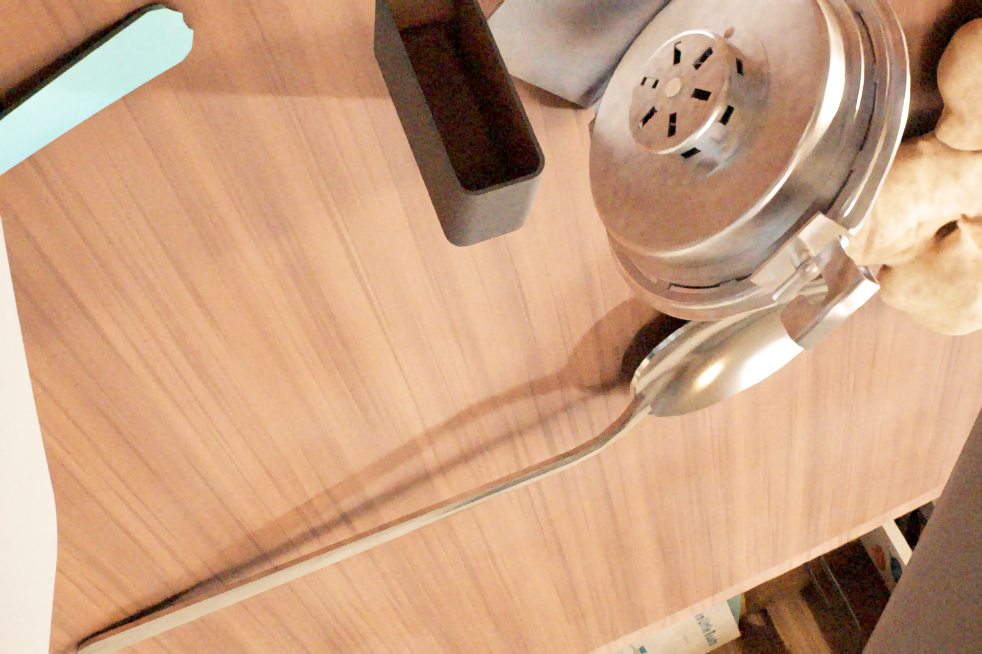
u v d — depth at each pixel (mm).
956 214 285
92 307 240
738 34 203
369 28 214
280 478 306
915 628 55
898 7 257
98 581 312
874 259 286
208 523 310
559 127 249
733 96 195
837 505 445
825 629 1558
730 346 331
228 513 309
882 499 458
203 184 227
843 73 189
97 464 276
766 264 186
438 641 409
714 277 200
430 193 161
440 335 286
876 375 380
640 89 209
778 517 433
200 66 207
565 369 315
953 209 283
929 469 454
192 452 286
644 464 367
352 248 254
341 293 263
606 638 459
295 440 296
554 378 316
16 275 226
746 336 330
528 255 276
